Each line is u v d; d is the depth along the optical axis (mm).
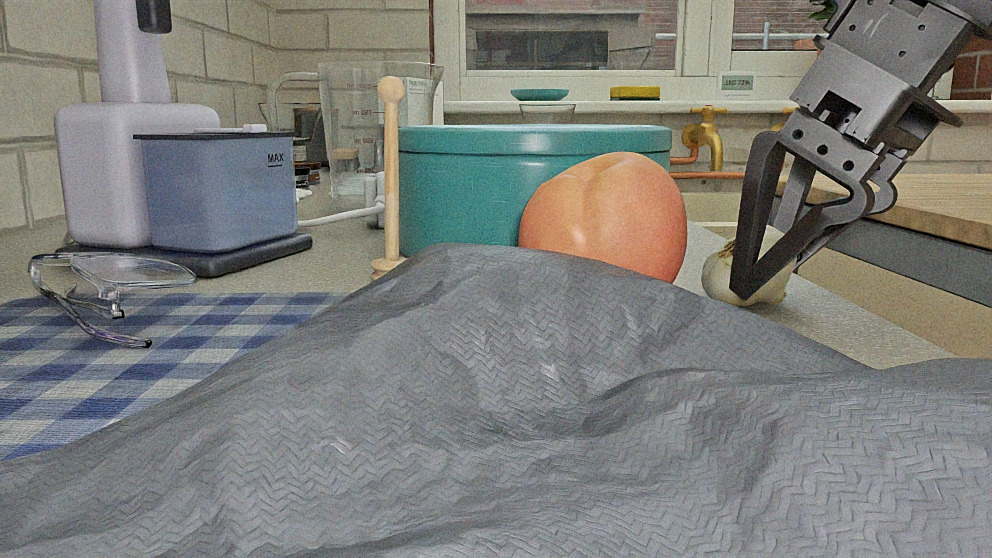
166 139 431
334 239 568
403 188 484
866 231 539
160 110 468
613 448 200
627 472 190
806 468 153
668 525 160
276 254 485
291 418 191
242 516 159
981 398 152
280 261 482
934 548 124
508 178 427
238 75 1183
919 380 169
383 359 225
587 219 304
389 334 236
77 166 451
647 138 447
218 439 178
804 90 272
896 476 141
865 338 313
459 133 431
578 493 172
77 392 246
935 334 1077
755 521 150
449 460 194
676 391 210
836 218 294
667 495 173
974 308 1069
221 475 167
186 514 161
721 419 188
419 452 194
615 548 149
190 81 988
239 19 1190
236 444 176
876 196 355
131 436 196
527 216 323
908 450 144
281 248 490
